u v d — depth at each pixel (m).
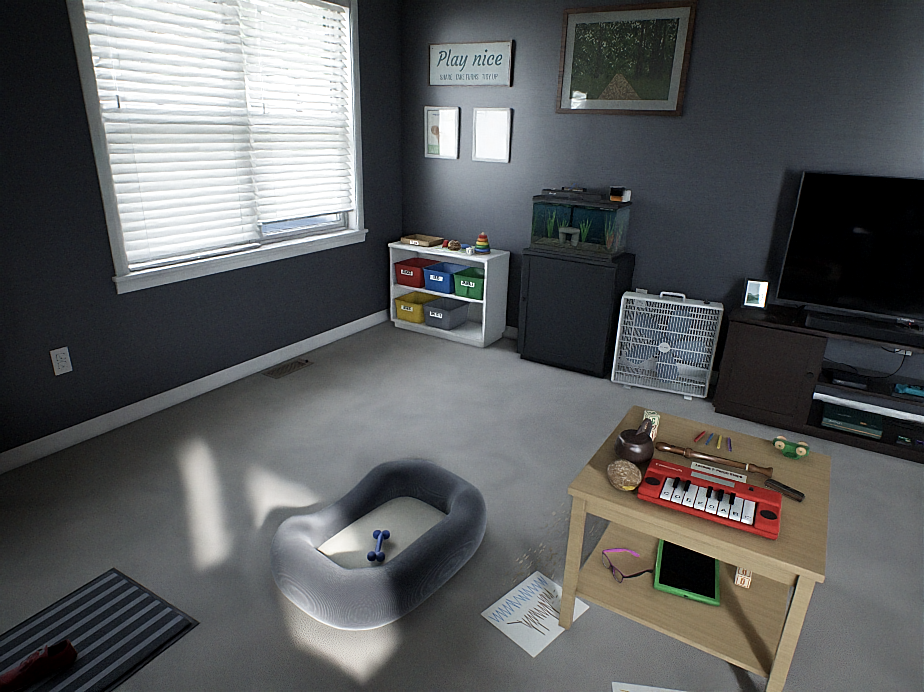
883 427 2.967
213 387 3.280
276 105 3.296
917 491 2.560
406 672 1.637
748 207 3.209
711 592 1.745
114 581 1.905
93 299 2.642
